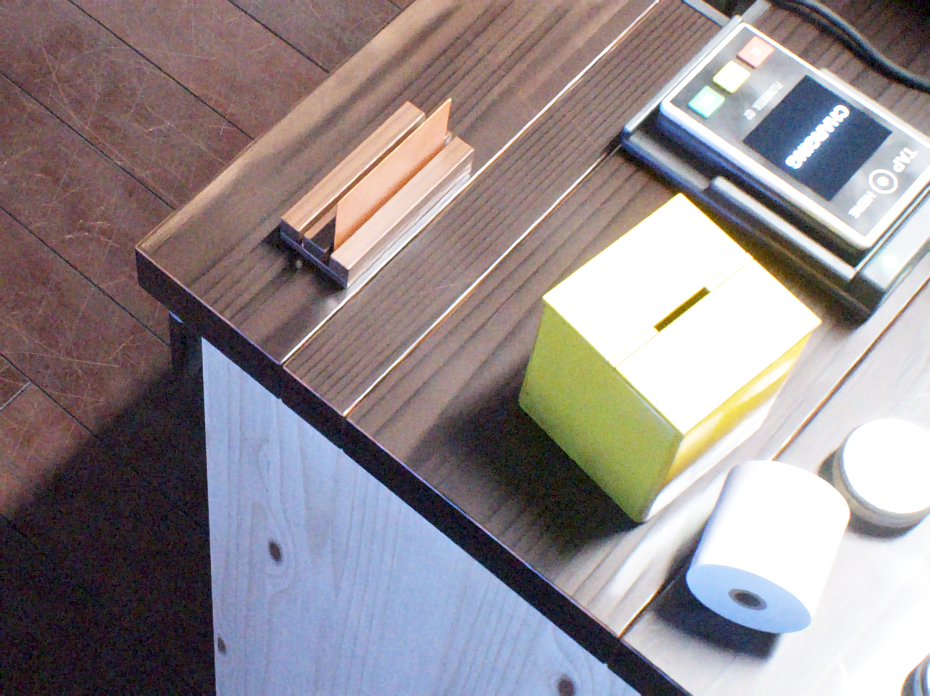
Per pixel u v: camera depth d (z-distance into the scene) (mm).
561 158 1004
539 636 947
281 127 1015
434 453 920
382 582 1060
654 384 820
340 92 1026
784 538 835
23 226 2070
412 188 971
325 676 1270
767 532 836
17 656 1829
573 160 1003
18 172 2103
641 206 989
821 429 925
